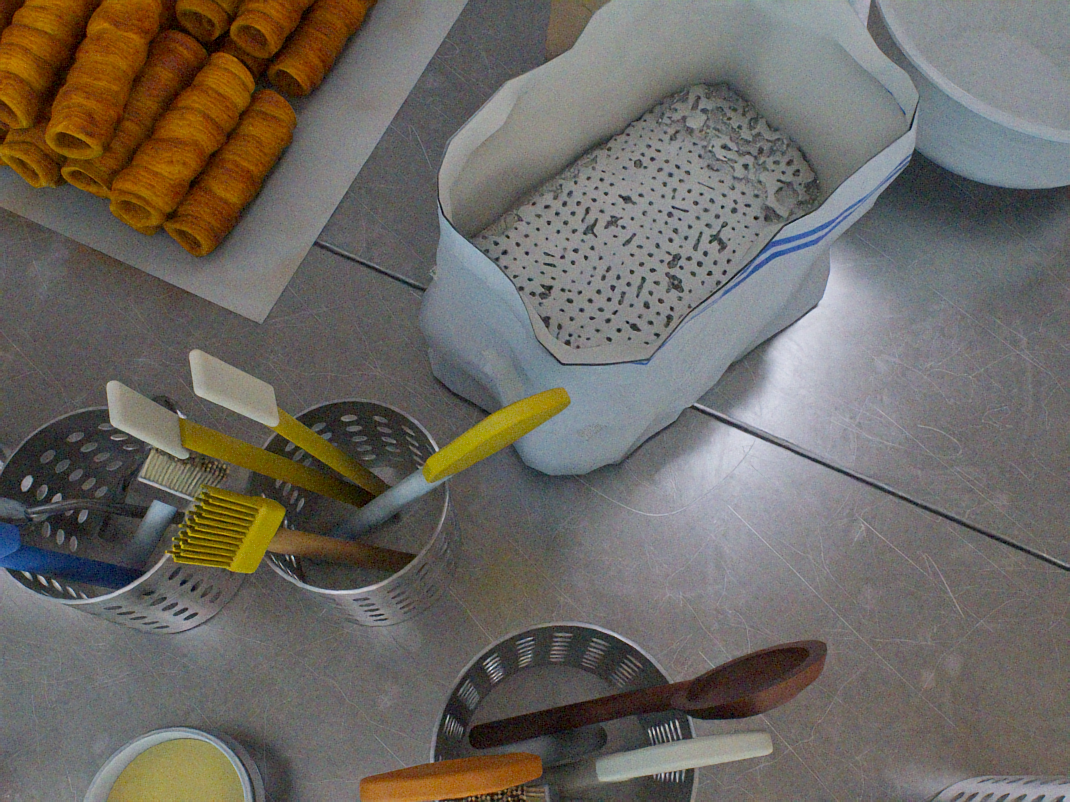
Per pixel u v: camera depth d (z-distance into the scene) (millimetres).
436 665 627
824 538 659
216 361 427
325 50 763
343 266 732
